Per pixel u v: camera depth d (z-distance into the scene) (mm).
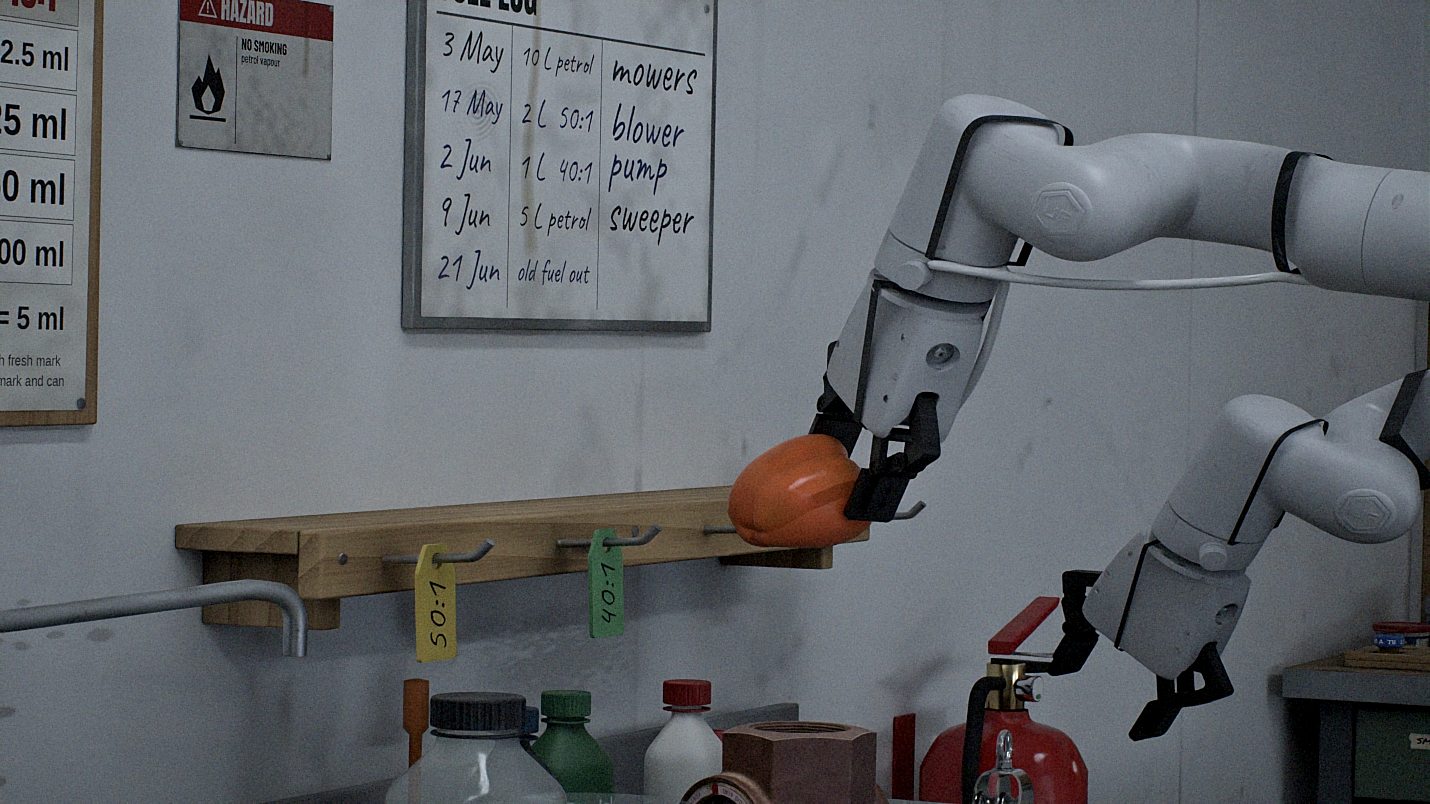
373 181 2415
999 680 3132
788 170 2972
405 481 2462
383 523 2272
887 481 2180
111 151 2159
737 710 2918
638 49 2716
